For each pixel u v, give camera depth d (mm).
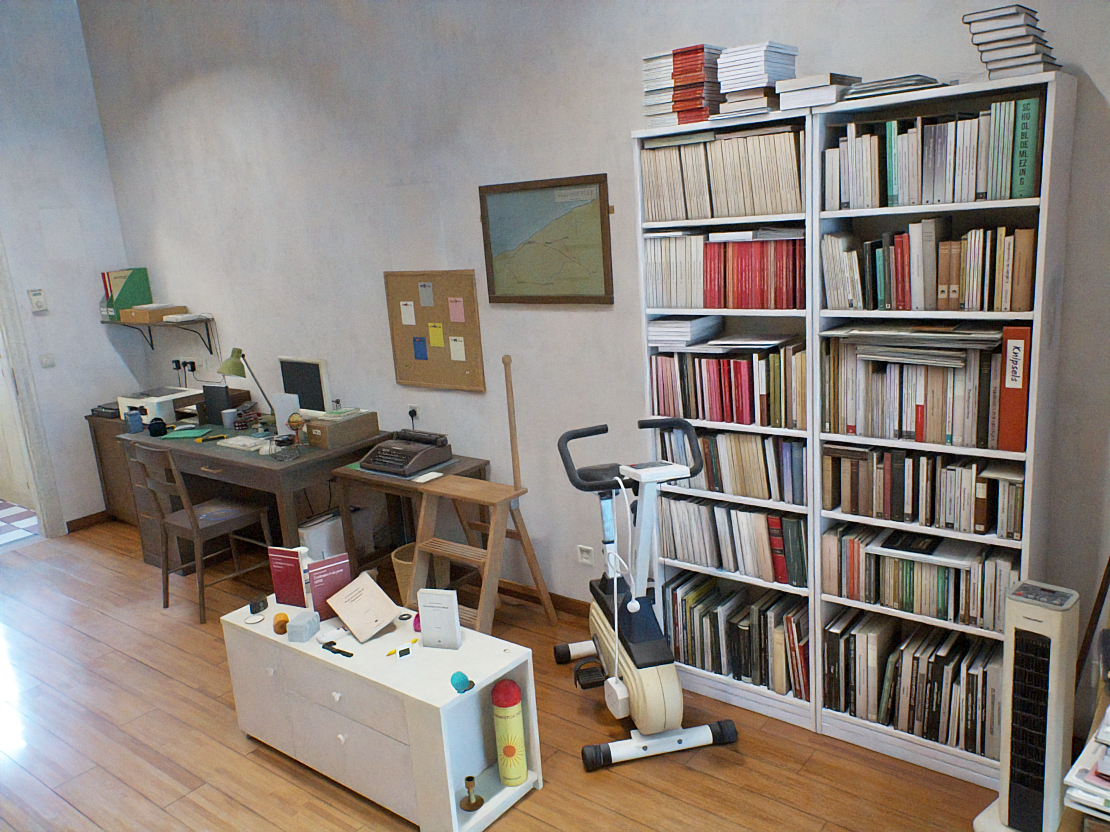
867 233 2783
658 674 2891
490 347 3946
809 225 2614
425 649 2757
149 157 5340
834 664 2904
